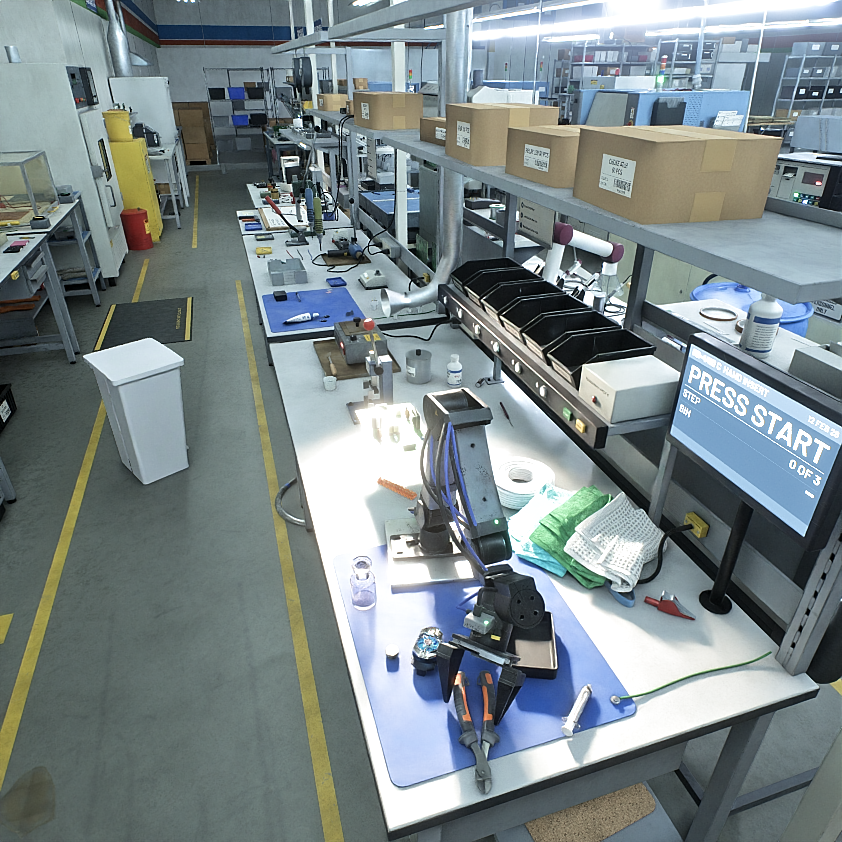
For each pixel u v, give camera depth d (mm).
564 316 1427
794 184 3639
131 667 2137
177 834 1668
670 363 1388
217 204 9592
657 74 12937
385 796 883
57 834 1669
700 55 11997
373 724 980
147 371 2828
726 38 13419
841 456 824
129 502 2956
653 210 866
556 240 1995
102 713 1984
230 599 2410
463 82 1945
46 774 1812
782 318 2557
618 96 6165
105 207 5617
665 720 984
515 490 1430
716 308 1494
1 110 5017
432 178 3631
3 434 3518
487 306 1589
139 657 2173
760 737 1134
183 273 6314
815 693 1040
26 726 1945
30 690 2059
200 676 2104
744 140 844
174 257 6860
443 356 2241
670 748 1143
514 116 1375
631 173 881
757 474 968
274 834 1667
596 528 1272
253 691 2052
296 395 1977
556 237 1987
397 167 3216
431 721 982
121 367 2852
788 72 15858
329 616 2333
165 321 5085
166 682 2083
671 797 1747
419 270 2876
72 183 5406
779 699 1016
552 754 936
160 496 2997
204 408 3779
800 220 893
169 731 1929
